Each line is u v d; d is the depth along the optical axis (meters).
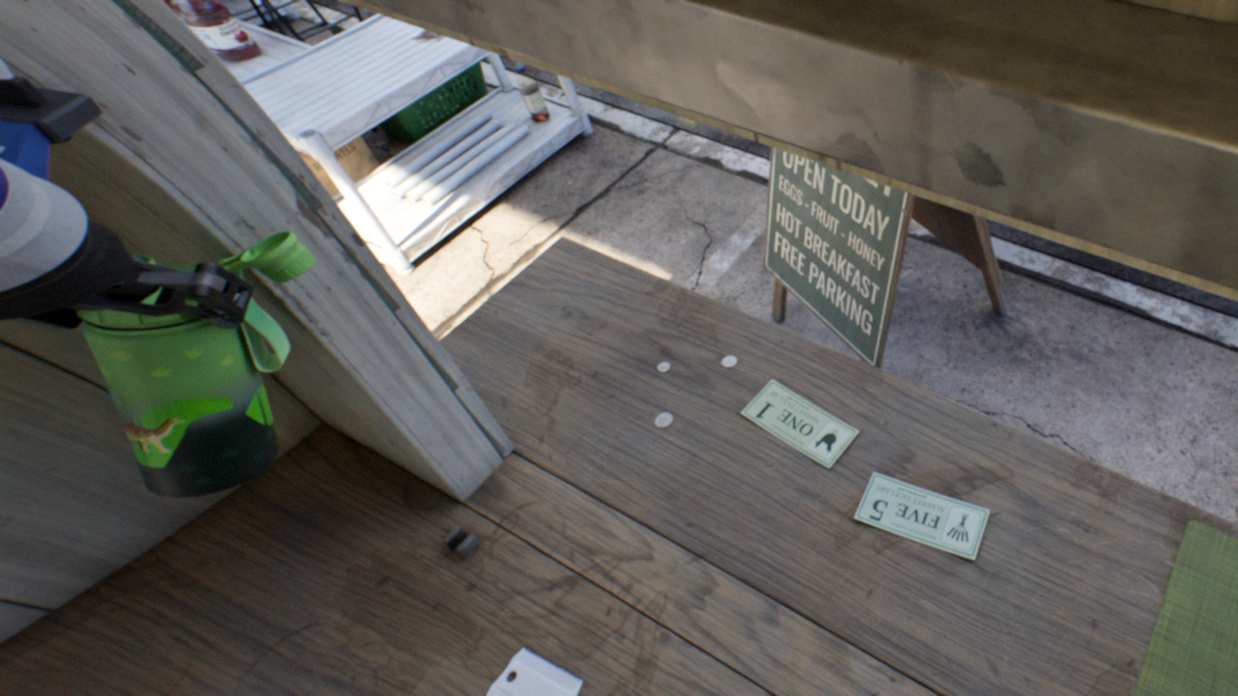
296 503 1.082
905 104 0.175
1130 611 0.942
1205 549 0.986
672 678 0.911
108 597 1.028
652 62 0.209
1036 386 2.252
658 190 2.888
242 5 3.688
